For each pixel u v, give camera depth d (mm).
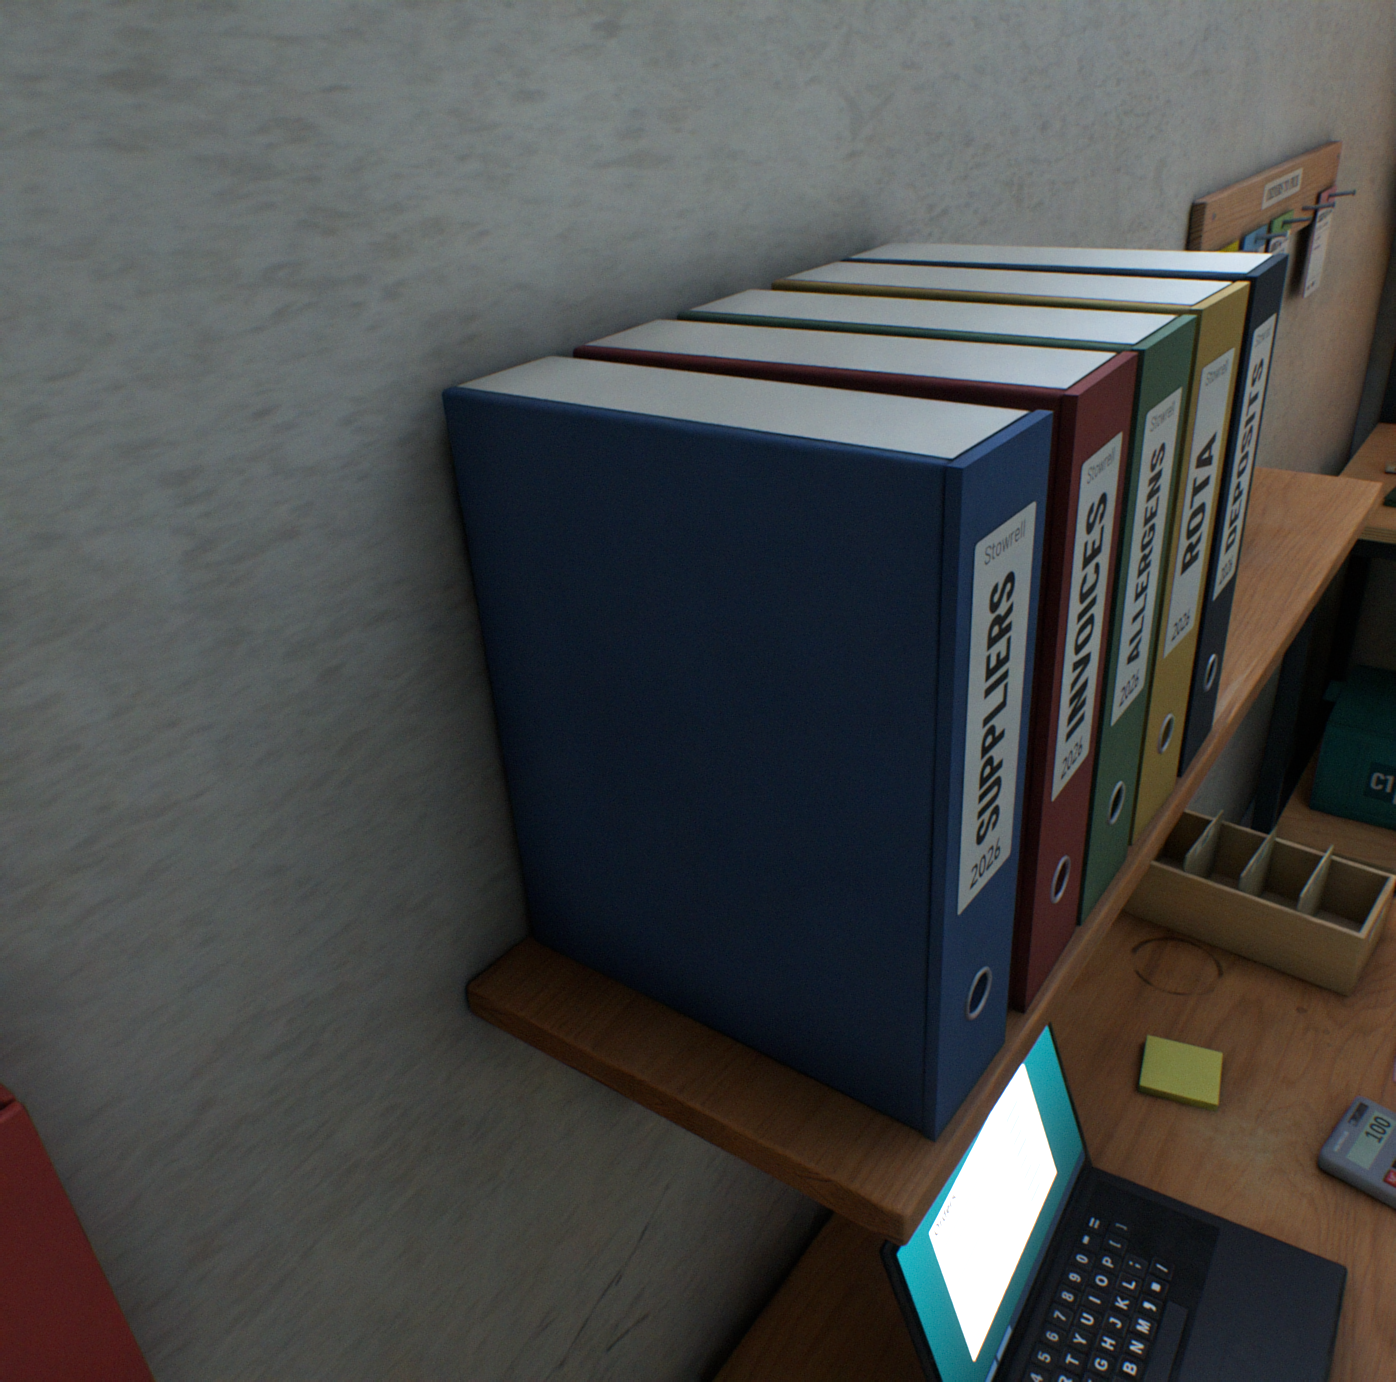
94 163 392
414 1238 661
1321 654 2957
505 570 545
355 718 538
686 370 544
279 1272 583
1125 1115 1211
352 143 467
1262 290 639
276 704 501
